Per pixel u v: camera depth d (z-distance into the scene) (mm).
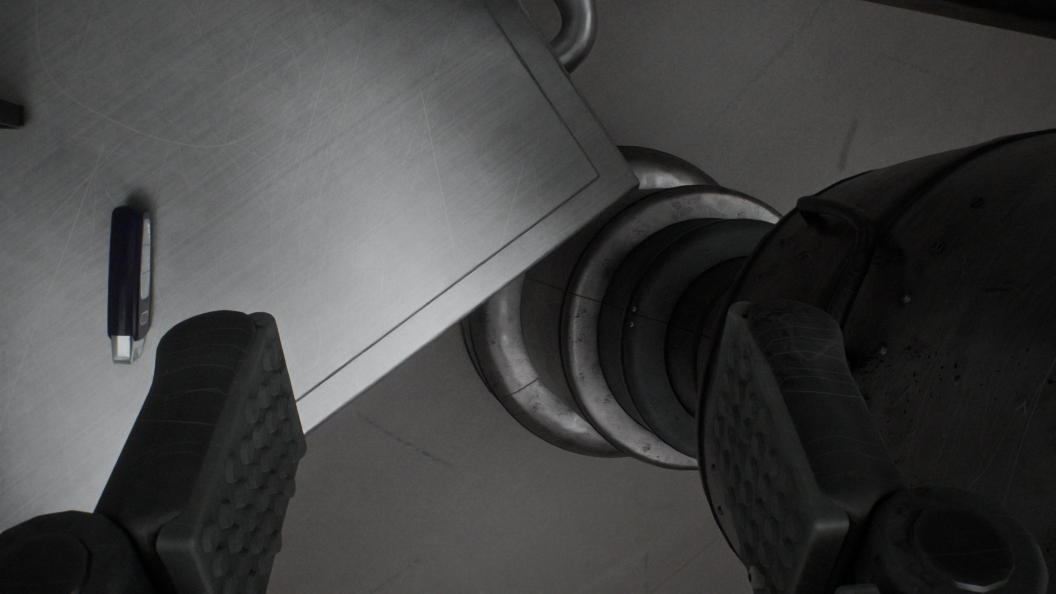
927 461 392
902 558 77
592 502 1608
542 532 1590
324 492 1485
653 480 1634
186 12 447
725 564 1690
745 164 1615
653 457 1114
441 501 1537
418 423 1513
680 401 987
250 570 94
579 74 1521
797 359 97
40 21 431
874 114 1672
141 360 459
